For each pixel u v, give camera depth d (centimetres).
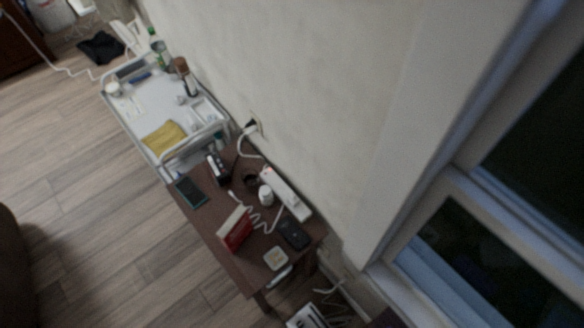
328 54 72.0
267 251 132.8
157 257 203.7
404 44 54.2
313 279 195.2
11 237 191.1
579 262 66.7
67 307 191.0
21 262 188.2
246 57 107.4
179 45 163.1
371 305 159.3
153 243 208.0
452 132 56.9
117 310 189.6
